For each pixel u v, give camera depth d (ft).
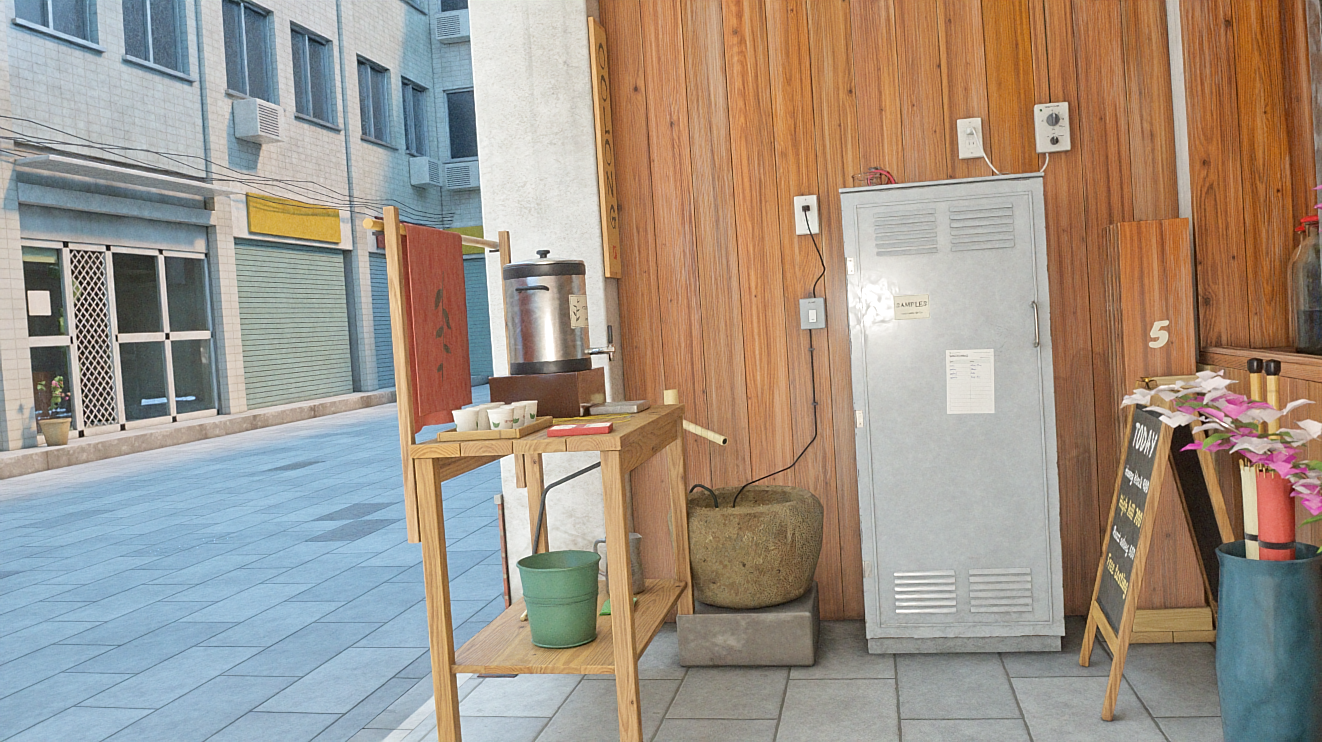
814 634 10.282
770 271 11.514
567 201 11.302
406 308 8.554
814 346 11.467
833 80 11.280
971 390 9.818
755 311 11.568
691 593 10.285
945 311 9.831
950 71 11.041
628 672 7.777
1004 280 9.714
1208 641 9.891
